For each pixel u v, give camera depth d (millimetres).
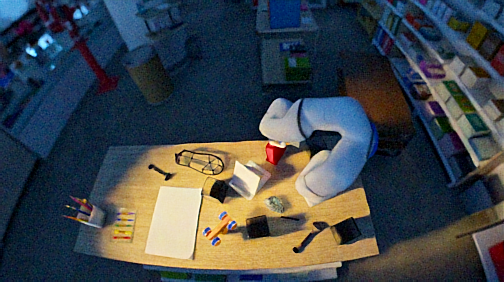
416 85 2345
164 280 1194
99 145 2034
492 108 1293
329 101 466
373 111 1819
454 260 1353
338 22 3882
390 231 1563
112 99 2520
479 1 1454
